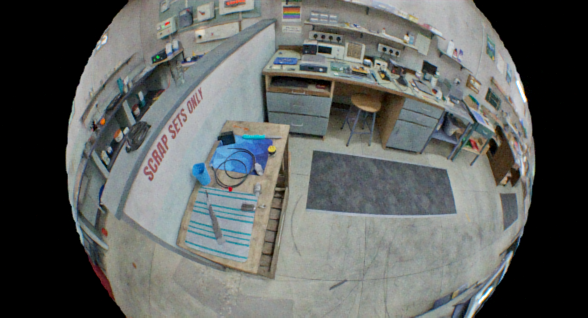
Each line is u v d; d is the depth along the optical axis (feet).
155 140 1.621
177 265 3.680
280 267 4.095
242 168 2.841
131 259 3.192
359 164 6.111
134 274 2.856
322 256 4.312
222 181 2.691
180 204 2.235
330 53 5.436
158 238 1.631
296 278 3.929
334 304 3.463
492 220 4.245
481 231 4.103
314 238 4.615
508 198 4.734
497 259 2.569
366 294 3.583
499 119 5.132
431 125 5.210
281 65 4.861
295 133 6.766
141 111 6.062
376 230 4.734
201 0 3.958
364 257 4.262
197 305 3.027
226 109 3.456
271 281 3.842
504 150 4.790
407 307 3.079
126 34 3.089
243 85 4.061
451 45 3.708
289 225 4.816
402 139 5.976
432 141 7.091
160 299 2.698
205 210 2.370
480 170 6.165
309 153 6.318
